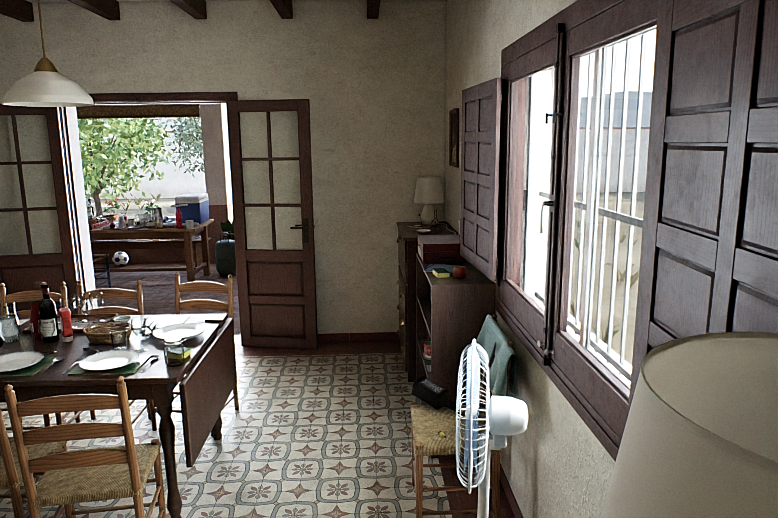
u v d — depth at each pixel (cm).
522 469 258.6
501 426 155.5
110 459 214.7
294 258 479.4
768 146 83.9
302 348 494.3
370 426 359.7
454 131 430.3
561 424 205.4
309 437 346.7
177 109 824.9
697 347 57.9
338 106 473.4
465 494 289.0
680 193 110.5
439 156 485.3
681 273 110.3
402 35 465.0
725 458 37.1
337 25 461.1
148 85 462.7
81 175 495.1
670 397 59.1
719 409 61.2
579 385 180.9
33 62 454.8
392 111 476.3
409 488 294.6
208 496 288.7
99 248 791.7
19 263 470.4
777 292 81.0
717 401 60.8
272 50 462.3
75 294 484.7
